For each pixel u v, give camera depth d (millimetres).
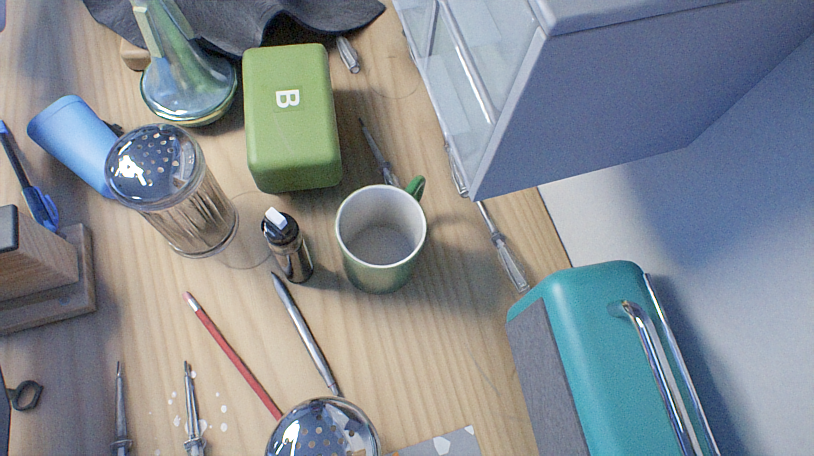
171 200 399
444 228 544
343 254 433
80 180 536
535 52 190
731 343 346
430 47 321
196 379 467
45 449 435
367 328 496
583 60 201
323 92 500
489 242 541
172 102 529
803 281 281
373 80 614
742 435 358
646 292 369
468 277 524
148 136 400
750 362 334
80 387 457
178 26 477
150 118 572
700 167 334
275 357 479
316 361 470
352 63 597
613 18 181
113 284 496
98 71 592
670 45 211
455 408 473
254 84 498
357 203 464
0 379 348
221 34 586
